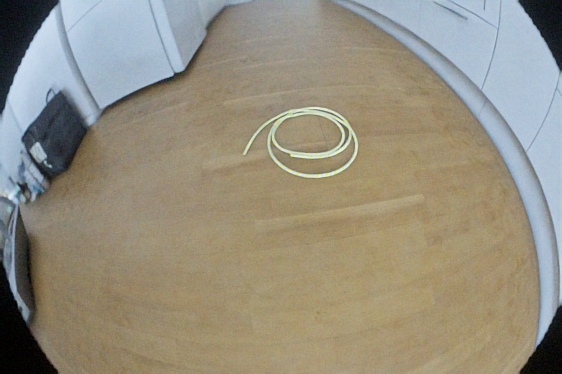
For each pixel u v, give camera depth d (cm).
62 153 63.2
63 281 37.9
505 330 22.1
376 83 73.9
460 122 61.4
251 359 32.2
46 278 36.6
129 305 37.4
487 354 20.6
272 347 33.5
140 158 62.8
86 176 62.9
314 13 141.8
